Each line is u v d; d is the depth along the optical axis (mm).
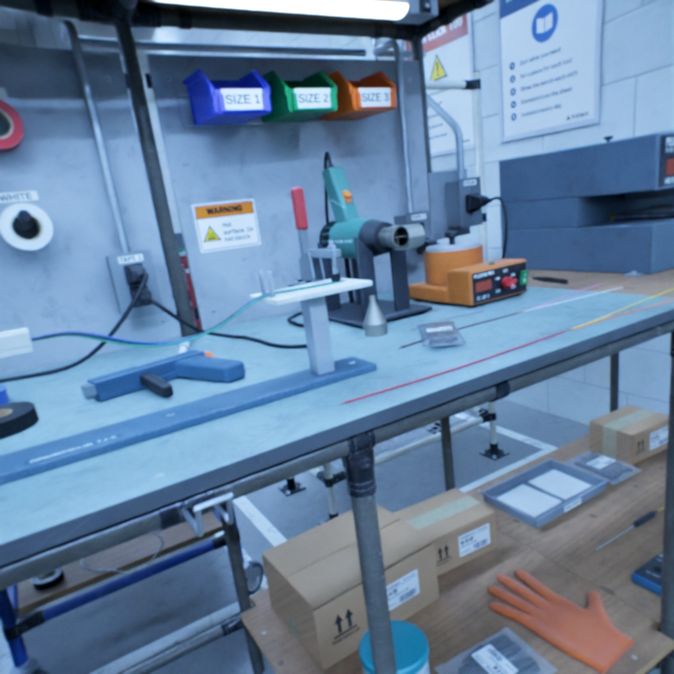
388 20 1201
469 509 1379
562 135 2285
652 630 1085
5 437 636
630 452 1681
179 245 5097
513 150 2509
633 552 1308
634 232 1128
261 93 930
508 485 1636
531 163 1295
